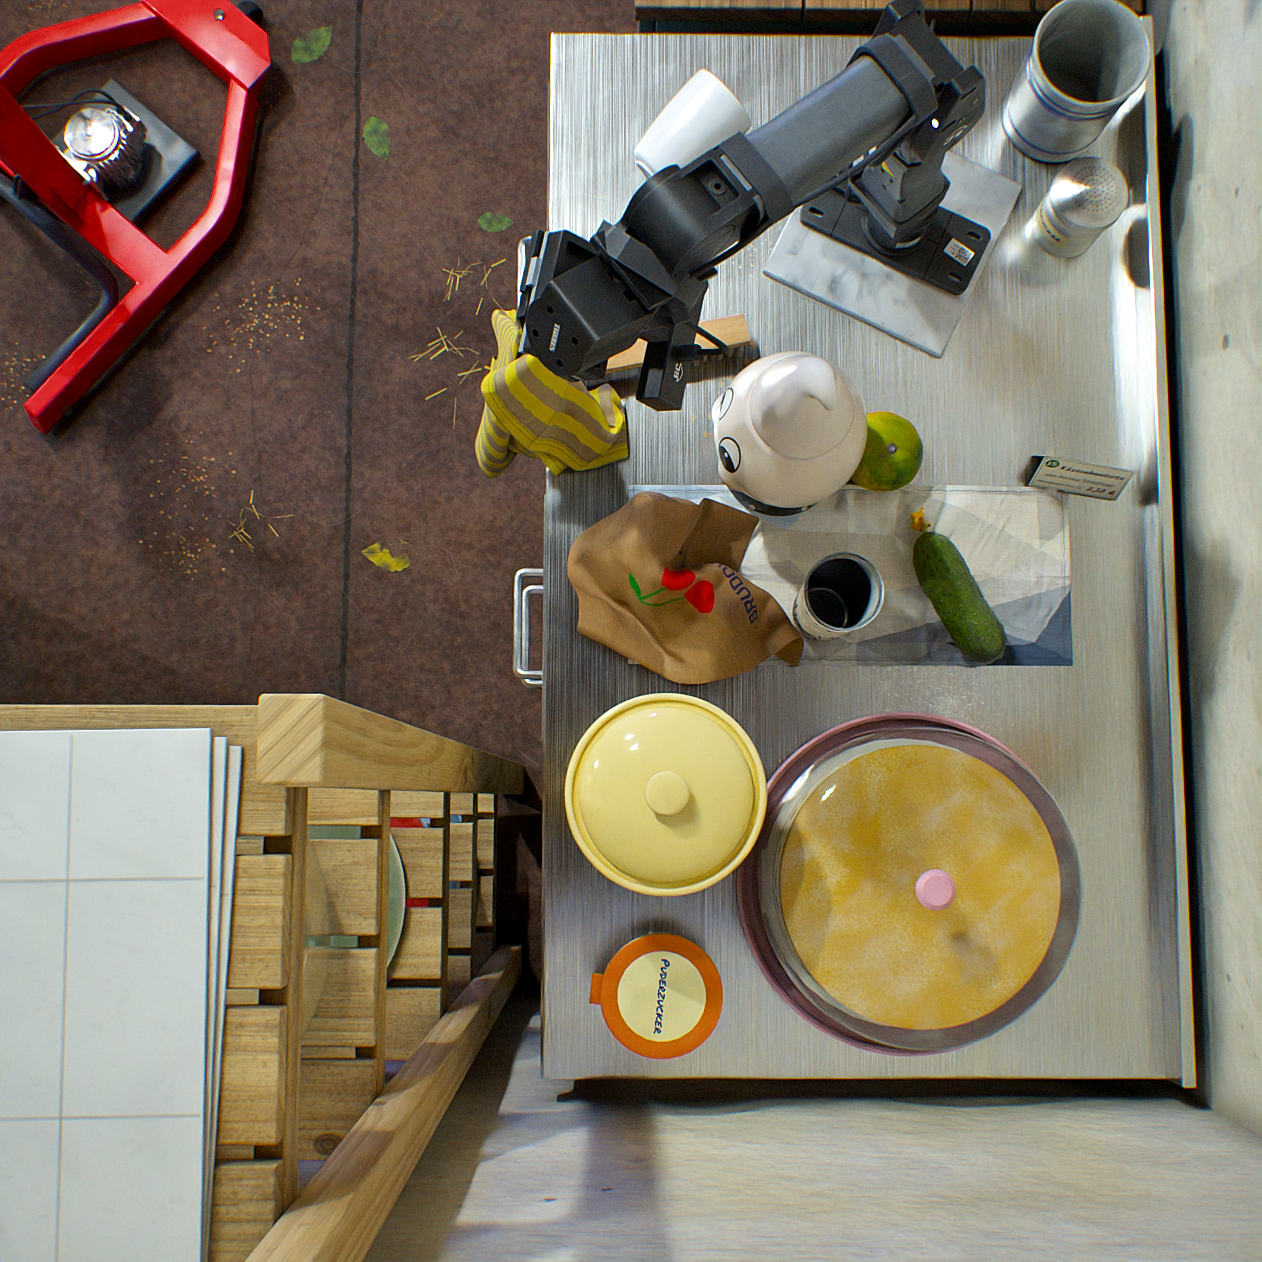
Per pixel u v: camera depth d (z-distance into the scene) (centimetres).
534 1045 179.5
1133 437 153.6
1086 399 154.0
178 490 238.4
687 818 127.6
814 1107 144.8
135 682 234.9
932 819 140.0
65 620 235.9
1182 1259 97.4
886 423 147.1
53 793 81.4
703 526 148.7
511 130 246.5
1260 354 133.7
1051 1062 146.0
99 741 81.8
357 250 243.7
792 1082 157.3
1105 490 151.2
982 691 150.2
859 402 137.0
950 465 152.9
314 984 112.7
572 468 151.3
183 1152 79.3
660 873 128.3
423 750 113.3
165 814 81.4
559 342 107.4
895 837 139.8
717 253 108.9
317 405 240.6
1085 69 155.2
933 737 148.9
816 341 154.3
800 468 135.0
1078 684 150.5
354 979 112.8
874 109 107.2
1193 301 150.1
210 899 81.3
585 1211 108.4
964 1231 103.7
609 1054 145.5
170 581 236.8
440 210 244.7
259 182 244.8
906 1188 115.2
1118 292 155.4
